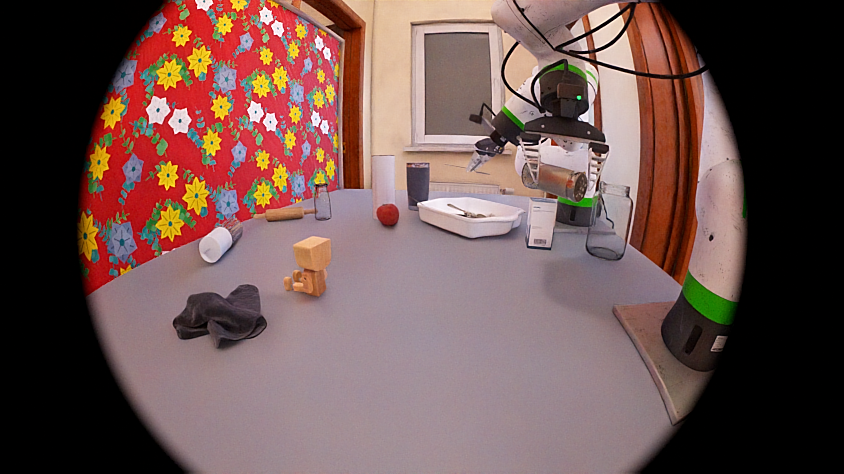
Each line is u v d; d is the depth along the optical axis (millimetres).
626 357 218
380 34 1958
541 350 267
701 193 184
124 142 323
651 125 527
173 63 407
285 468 122
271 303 363
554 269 482
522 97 457
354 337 305
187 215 597
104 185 276
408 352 281
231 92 689
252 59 736
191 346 231
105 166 269
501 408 195
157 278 377
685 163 503
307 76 1106
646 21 389
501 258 547
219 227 535
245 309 325
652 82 474
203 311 262
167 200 515
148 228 450
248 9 605
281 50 877
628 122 683
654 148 540
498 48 1841
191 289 366
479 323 332
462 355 274
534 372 235
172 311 289
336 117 1453
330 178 1473
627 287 378
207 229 683
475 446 158
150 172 440
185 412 134
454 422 185
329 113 1370
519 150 881
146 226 443
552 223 566
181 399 147
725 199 117
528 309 356
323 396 209
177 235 560
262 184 938
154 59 326
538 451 140
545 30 324
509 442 156
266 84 852
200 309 262
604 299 354
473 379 236
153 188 459
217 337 238
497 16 343
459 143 2144
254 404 181
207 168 659
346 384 229
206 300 273
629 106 653
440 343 296
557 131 405
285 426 166
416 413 197
